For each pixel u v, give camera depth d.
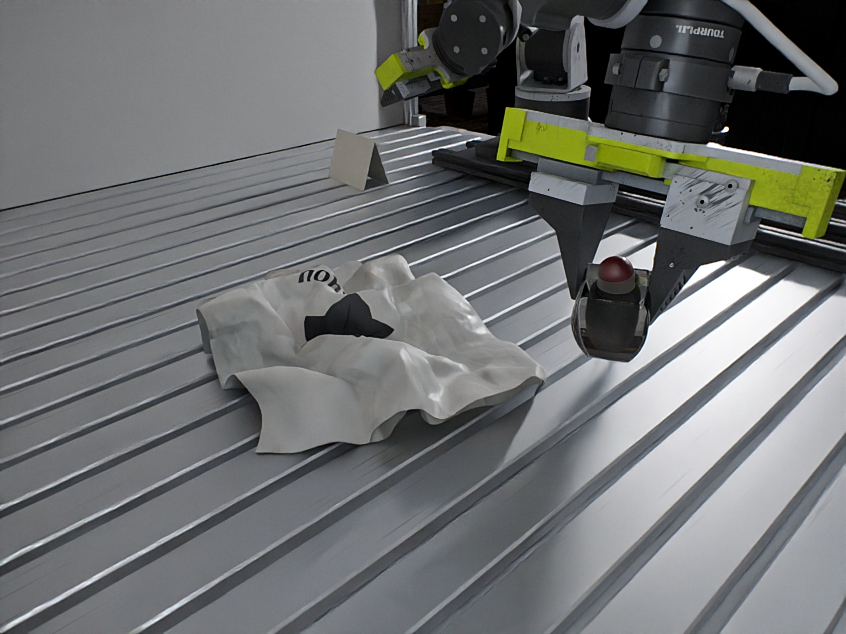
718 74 0.338
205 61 0.925
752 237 0.368
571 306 0.576
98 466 0.405
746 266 0.645
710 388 0.475
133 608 0.313
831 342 0.519
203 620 0.307
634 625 0.303
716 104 0.354
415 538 0.356
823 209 0.321
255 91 0.989
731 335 0.530
